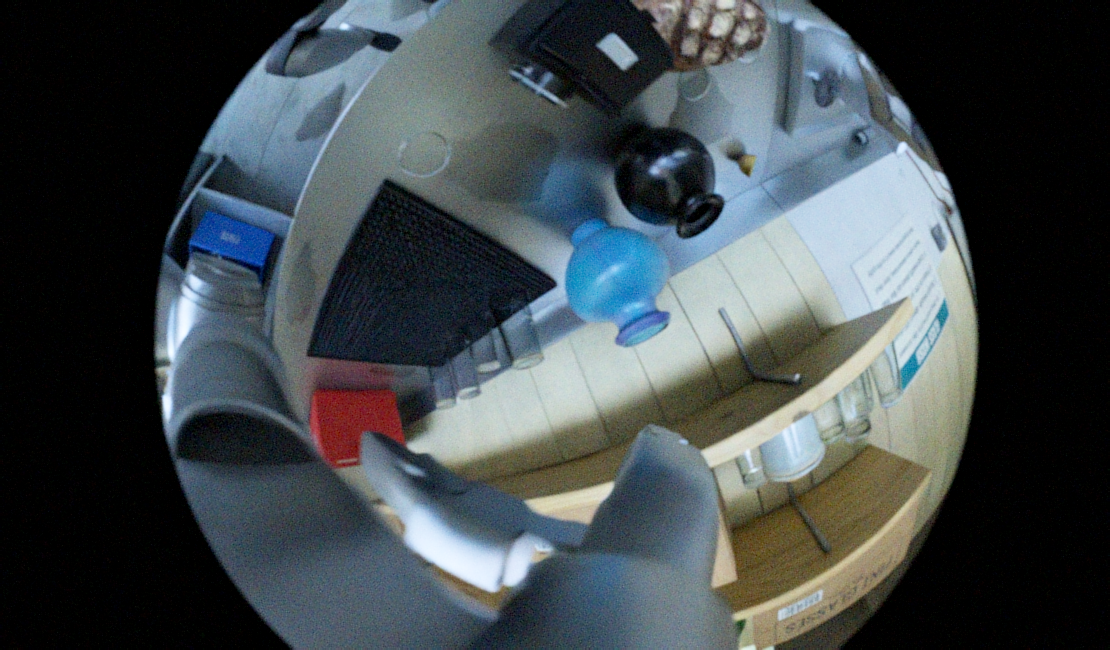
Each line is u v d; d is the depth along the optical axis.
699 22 0.062
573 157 0.282
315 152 0.461
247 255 0.323
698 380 0.490
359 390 0.632
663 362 0.530
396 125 0.150
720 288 0.488
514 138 0.227
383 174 0.191
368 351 0.469
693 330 0.511
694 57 0.102
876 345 0.141
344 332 0.376
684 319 0.520
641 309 0.362
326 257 0.232
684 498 0.054
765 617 0.125
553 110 0.208
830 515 0.196
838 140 0.251
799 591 0.111
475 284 0.438
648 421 0.528
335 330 0.356
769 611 0.127
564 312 0.639
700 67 0.111
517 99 0.182
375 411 0.646
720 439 0.240
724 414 0.330
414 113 0.149
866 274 0.286
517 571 0.053
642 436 0.101
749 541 0.307
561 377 0.638
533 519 0.063
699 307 0.507
